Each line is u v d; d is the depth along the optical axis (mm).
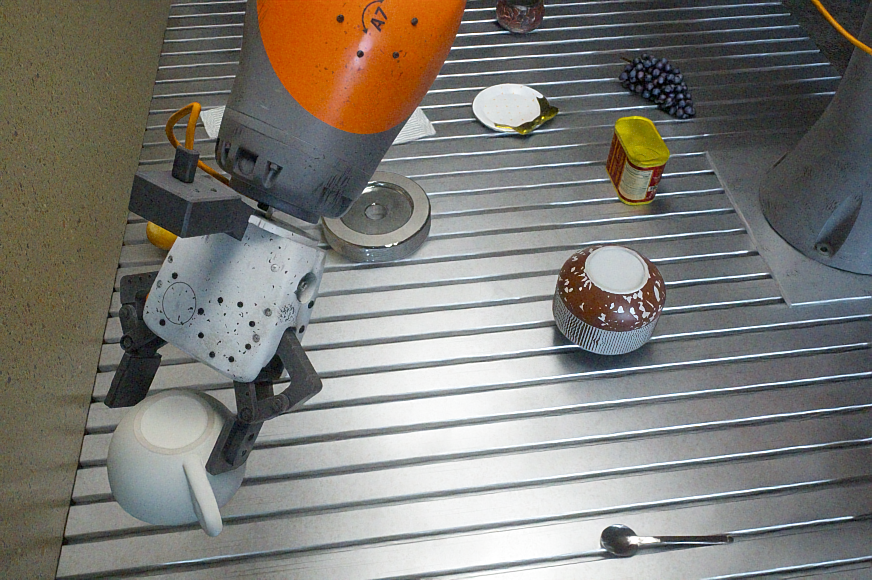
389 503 766
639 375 857
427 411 823
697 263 970
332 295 941
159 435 470
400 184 1014
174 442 469
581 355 874
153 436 469
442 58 457
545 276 953
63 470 744
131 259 965
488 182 1067
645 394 840
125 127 1042
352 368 860
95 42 954
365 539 731
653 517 747
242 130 431
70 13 878
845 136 883
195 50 1278
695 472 779
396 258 963
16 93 720
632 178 1002
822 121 932
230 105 443
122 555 718
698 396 851
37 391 704
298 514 758
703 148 1121
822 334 897
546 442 801
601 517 759
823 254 953
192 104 388
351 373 865
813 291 929
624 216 1025
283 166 428
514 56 1275
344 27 409
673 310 925
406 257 972
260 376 471
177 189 381
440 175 1080
